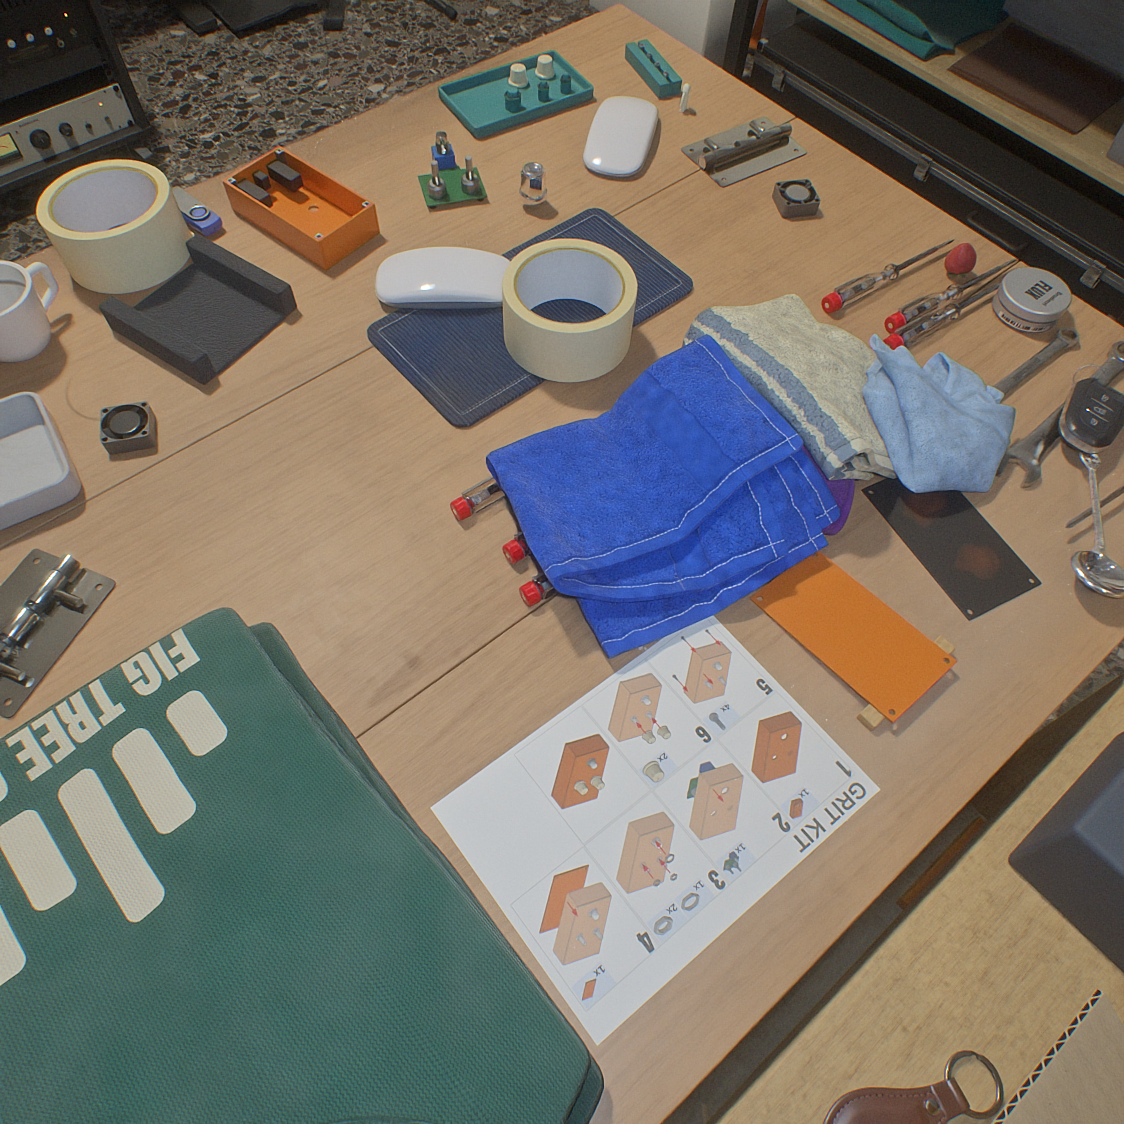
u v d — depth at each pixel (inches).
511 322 24.59
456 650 21.16
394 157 30.76
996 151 74.45
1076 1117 12.60
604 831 19.04
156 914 16.80
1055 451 24.86
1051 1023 18.11
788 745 20.16
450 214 29.30
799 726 20.40
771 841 19.04
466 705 20.45
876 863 18.89
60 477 22.21
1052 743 35.77
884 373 24.04
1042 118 71.34
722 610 21.94
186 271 27.32
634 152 30.34
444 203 29.25
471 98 32.48
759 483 21.58
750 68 88.65
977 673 21.26
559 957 17.73
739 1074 36.65
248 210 28.30
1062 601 22.36
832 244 29.09
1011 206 71.92
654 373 23.28
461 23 91.32
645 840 18.97
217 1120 15.06
